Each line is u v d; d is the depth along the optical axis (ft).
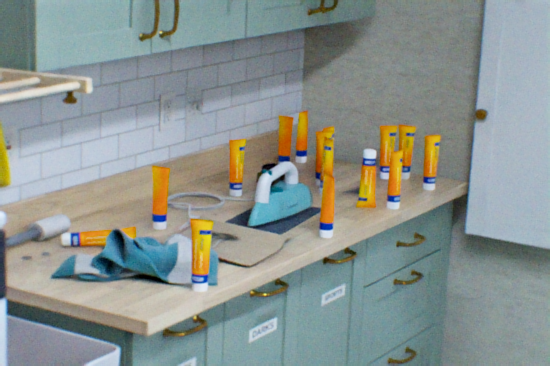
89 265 9.685
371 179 11.902
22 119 10.599
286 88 13.917
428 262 12.994
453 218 13.581
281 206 11.395
